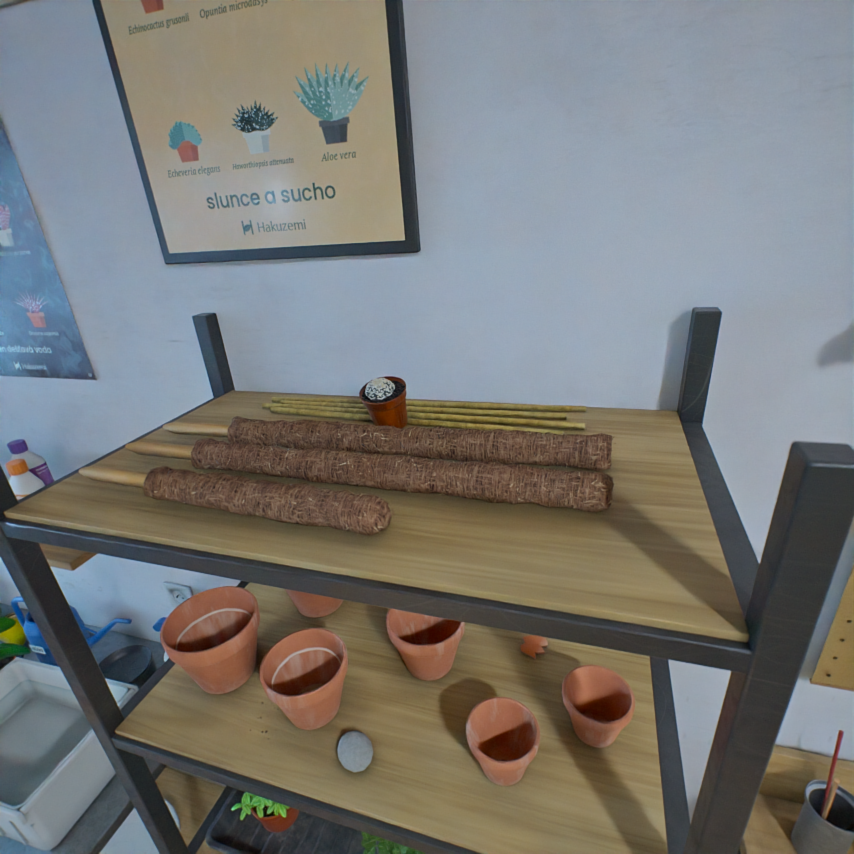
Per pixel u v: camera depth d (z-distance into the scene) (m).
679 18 0.540
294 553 0.462
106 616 1.446
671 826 0.574
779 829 0.876
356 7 0.612
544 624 0.384
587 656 0.786
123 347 0.987
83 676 0.678
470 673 0.773
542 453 0.552
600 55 0.573
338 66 0.645
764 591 0.324
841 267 0.586
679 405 0.682
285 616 0.913
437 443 0.587
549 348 0.730
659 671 0.761
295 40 0.648
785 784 0.901
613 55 0.570
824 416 0.657
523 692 0.737
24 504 0.583
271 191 0.742
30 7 0.757
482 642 0.826
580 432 0.652
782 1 0.511
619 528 0.461
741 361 0.660
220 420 0.785
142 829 1.486
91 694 0.691
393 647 0.830
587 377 0.731
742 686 0.352
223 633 0.835
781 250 0.597
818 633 0.788
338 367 0.854
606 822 0.576
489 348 0.758
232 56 0.680
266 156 0.723
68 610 0.652
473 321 0.748
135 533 0.511
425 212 0.704
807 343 0.629
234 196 0.764
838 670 0.776
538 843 0.562
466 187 0.675
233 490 0.506
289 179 0.727
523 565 0.424
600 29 0.564
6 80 0.820
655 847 0.551
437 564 0.433
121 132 0.796
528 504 0.508
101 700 0.707
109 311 0.959
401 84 0.632
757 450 0.701
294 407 0.795
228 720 0.730
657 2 0.540
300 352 0.865
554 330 0.717
